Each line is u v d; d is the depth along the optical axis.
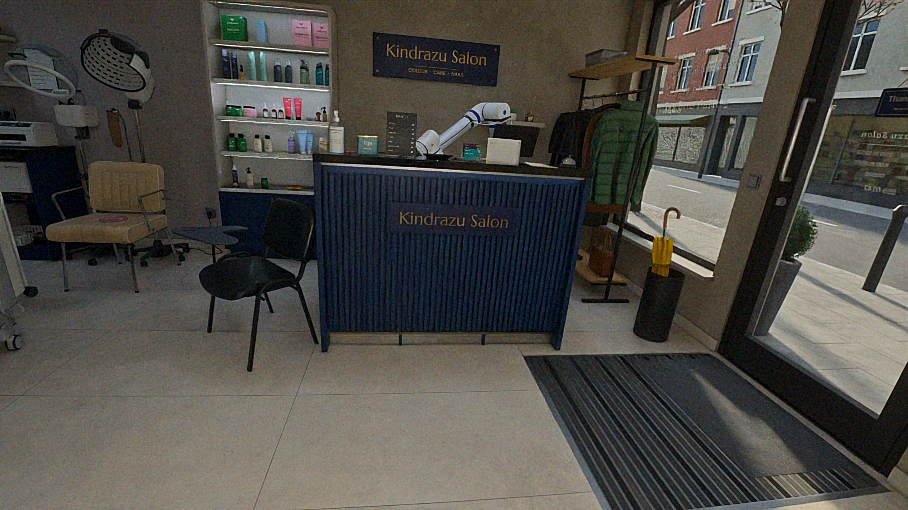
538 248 2.171
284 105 3.195
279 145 3.429
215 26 2.994
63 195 3.134
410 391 1.903
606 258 3.067
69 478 1.295
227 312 2.510
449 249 2.106
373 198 1.964
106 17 2.966
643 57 2.513
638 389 2.035
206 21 2.850
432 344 2.330
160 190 2.823
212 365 1.972
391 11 3.222
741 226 2.300
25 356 1.899
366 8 3.191
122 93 3.156
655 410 1.881
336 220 1.967
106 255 3.290
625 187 2.954
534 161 3.798
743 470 1.548
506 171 1.945
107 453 1.409
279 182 3.532
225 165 3.285
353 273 2.066
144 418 1.592
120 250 3.429
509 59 3.463
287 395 1.806
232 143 3.205
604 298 3.103
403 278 2.113
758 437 1.736
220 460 1.432
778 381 2.056
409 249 2.068
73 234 2.478
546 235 2.145
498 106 2.506
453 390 1.934
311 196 3.320
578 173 1.995
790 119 2.014
